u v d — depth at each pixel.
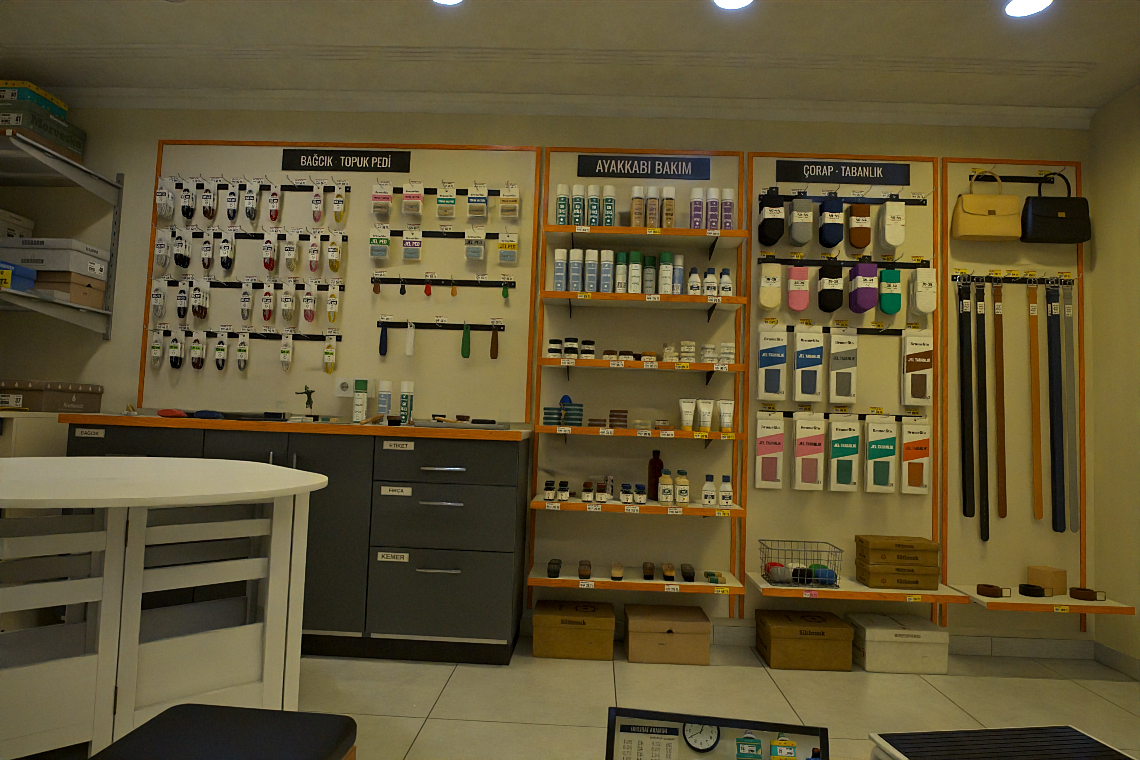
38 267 2.896
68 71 2.994
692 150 3.069
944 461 2.943
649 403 3.008
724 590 2.646
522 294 3.058
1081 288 2.973
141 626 2.135
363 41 2.684
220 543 2.305
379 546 2.607
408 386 2.923
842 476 2.906
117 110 3.199
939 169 3.056
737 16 2.430
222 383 3.075
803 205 2.958
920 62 2.658
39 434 2.730
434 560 2.587
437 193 3.079
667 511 2.673
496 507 2.592
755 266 3.033
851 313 3.006
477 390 3.036
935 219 3.014
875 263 3.012
